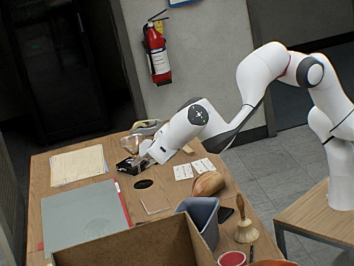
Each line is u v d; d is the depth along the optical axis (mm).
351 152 2319
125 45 4104
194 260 1812
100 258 1731
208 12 4147
